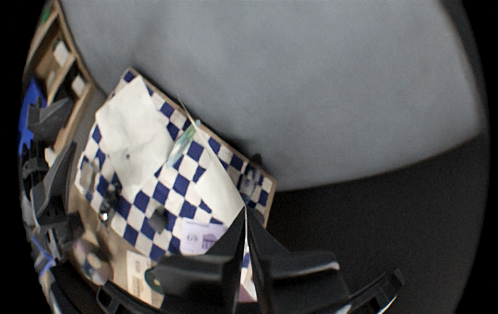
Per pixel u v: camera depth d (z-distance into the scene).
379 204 0.228
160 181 0.305
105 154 0.232
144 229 0.259
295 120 0.269
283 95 0.236
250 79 0.238
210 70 0.255
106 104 0.243
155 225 0.255
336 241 0.293
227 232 0.081
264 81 0.230
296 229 0.436
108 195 0.183
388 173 0.231
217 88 0.287
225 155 0.407
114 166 0.243
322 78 0.181
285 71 0.200
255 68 0.217
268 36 0.169
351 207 0.296
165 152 0.324
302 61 0.176
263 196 0.443
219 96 0.305
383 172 0.248
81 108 0.611
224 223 0.367
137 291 0.202
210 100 0.329
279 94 0.238
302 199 0.474
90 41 0.273
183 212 0.320
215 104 0.333
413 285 0.082
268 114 0.288
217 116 0.370
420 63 0.076
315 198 0.423
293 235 0.435
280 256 0.053
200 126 0.388
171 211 0.305
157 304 0.221
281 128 0.304
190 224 0.321
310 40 0.150
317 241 0.344
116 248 0.204
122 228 0.226
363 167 0.273
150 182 0.291
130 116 0.285
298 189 0.527
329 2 0.106
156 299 0.224
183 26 0.192
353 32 0.115
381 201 0.226
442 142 0.095
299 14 0.132
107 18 0.183
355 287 0.192
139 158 0.285
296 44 0.162
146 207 0.274
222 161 0.399
